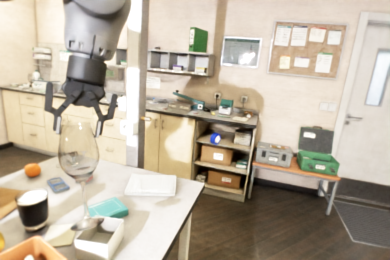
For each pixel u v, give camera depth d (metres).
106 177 0.964
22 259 0.500
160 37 2.767
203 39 2.527
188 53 2.440
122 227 0.618
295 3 2.295
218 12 2.521
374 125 2.402
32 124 2.895
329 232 1.984
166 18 2.696
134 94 1.014
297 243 1.817
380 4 2.095
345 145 2.526
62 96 2.619
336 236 1.937
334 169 2.159
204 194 2.446
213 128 2.815
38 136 2.899
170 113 2.281
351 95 2.404
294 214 2.220
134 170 1.057
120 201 0.764
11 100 2.901
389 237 1.955
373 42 2.244
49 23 3.173
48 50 3.214
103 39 0.420
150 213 0.756
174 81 2.840
